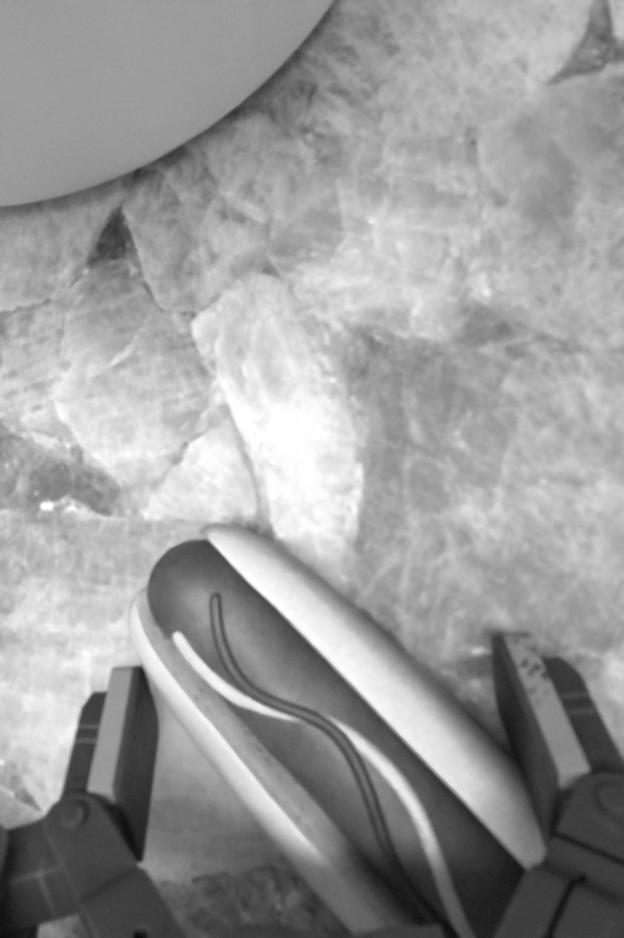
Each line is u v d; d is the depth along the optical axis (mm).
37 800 206
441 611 173
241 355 205
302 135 209
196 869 185
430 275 188
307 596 162
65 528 218
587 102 178
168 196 223
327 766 151
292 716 155
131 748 161
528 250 179
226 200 215
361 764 147
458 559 174
